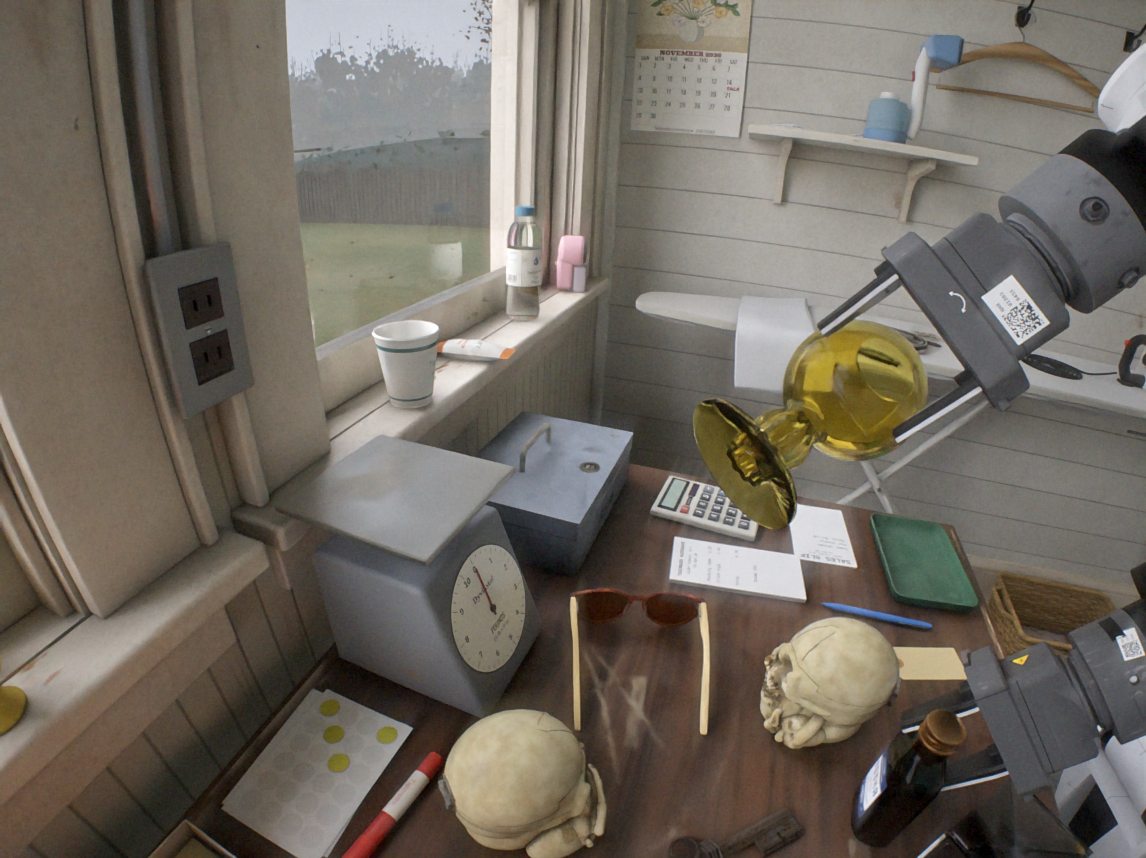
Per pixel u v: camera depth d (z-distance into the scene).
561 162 1.159
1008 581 1.447
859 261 1.323
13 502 0.288
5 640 0.304
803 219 1.327
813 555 0.715
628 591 0.654
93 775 0.329
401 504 0.457
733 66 1.206
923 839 0.368
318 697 0.498
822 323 0.341
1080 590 1.359
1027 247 0.248
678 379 1.643
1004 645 1.311
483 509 0.532
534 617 0.571
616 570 0.687
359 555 0.463
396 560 0.460
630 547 0.728
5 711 0.249
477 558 0.497
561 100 1.096
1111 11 0.830
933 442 1.213
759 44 1.167
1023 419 1.327
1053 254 0.241
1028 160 1.060
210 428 0.431
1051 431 1.308
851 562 0.701
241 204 0.390
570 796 0.342
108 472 0.328
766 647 0.574
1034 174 0.248
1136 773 0.475
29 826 0.275
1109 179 0.210
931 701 0.362
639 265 1.529
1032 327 0.256
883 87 1.115
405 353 0.619
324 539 0.583
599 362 1.671
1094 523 1.357
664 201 1.426
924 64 0.968
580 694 0.520
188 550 0.406
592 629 0.598
